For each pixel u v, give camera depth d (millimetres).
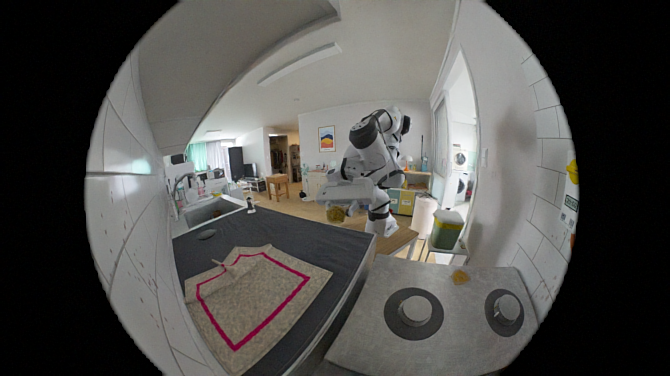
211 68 181
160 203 394
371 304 265
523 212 201
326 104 2732
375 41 768
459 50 392
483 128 493
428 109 2001
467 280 244
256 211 754
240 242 456
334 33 698
